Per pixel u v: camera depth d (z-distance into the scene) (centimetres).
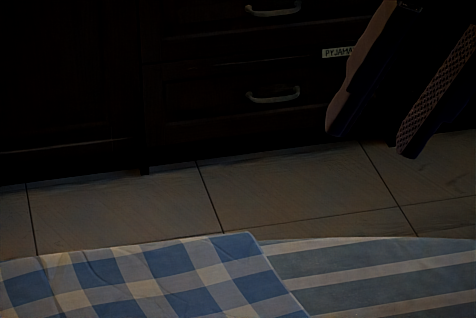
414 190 280.5
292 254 106.7
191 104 277.7
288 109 284.7
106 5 260.3
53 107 270.0
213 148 291.8
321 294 101.8
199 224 269.8
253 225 269.3
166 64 270.9
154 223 270.3
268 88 280.2
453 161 290.9
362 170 287.9
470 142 298.2
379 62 68.9
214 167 289.7
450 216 271.3
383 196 278.5
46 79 266.1
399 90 288.6
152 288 102.6
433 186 281.8
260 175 286.5
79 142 276.0
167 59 270.3
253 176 286.2
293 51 276.6
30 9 256.8
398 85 287.8
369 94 71.1
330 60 280.0
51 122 272.4
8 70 262.9
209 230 267.8
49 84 266.9
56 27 260.3
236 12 268.4
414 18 66.1
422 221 269.8
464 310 99.8
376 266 105.0
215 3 266.1
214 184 283.4
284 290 102.2
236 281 103.3
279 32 273.3
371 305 100.5
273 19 271.8
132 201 277.8
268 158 292.8
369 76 69.8
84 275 104.2
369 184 282.8
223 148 292.4
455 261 105.5
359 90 70.8
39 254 260.9
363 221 270.1
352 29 277.2
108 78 269.4
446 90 70.4
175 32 268.1
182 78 273.7
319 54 278.6
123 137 277.9
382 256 106.2
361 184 282.8
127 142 278.8
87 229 268.6
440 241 108.0
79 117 273.3
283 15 271.7
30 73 264.5
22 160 274.9
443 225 268.4
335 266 105.1
